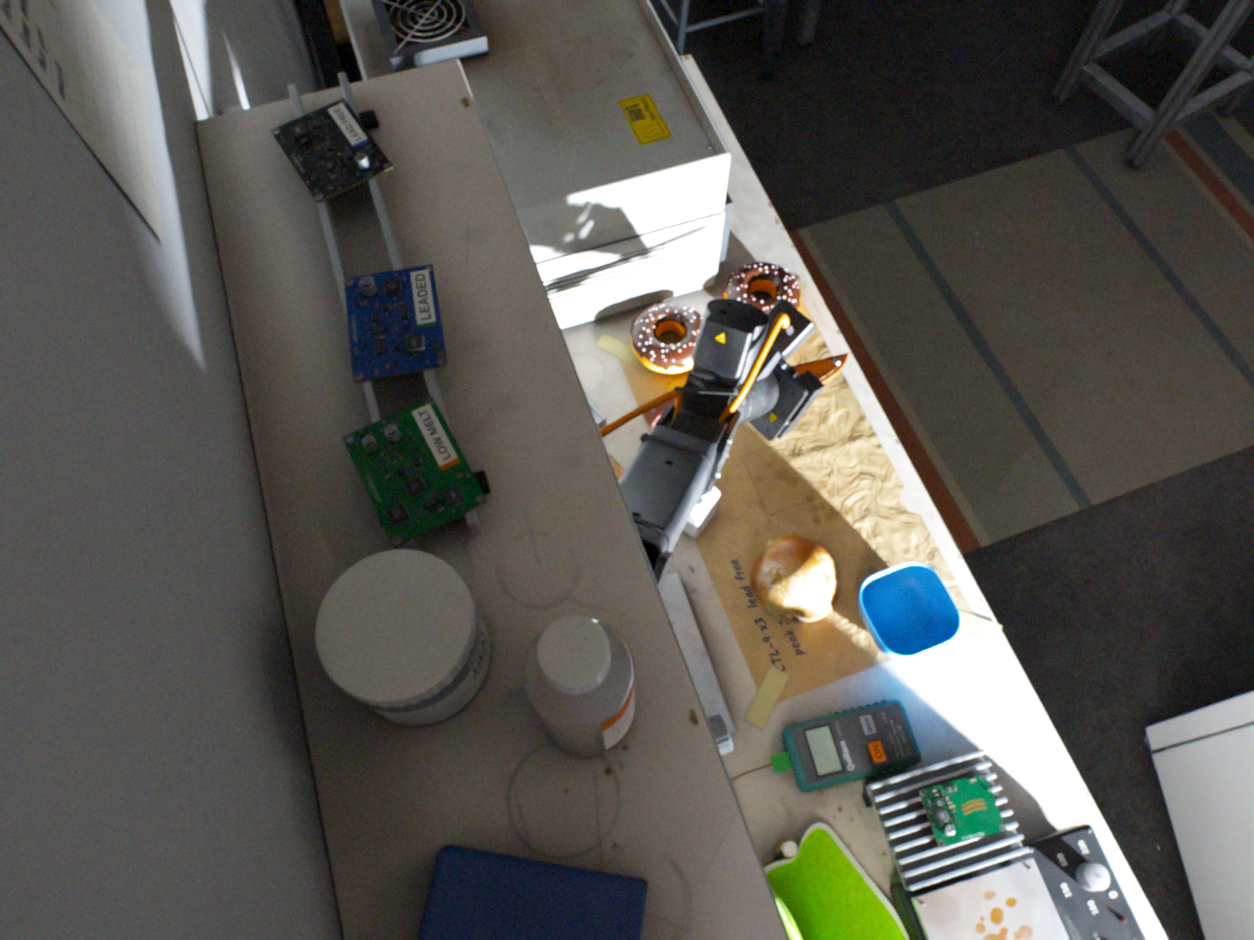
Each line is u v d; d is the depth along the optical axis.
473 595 0.545
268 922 0.380
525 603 0.543
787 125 2.432
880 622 1.021
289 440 0.592
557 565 0.553
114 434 0.378
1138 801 1.676
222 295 0.638
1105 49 2.351
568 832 0.486
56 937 0.240
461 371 0.615
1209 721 1.526
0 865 0.227
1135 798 1.678
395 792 0.496
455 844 0.484
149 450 0.411
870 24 2.605
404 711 0.468
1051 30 2.590
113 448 0.373
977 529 1.911
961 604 1.036
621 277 1.137
